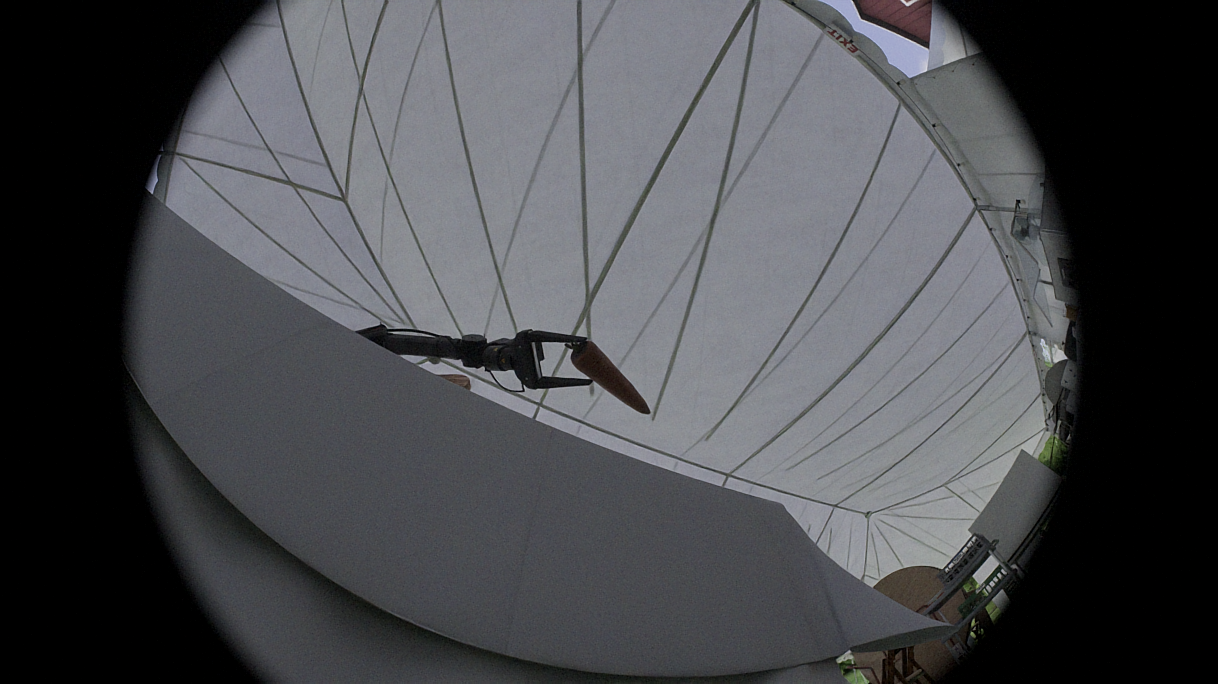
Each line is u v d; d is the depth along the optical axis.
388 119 2.170
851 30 1.185
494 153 2.368
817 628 0.195
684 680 0.133
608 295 3.036
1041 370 2.140
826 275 2.554
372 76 1.895
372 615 0.109
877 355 2.951
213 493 0.092
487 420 0.290
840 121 1.765
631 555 0.216
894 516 4.939
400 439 0.213
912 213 2.001
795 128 1.906
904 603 1.798
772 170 2.150
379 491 0.164
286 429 0.153
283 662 0.052
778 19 1.403
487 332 3.515
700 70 1.796
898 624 0.149
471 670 0.103
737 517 0.317
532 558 0.180
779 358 3.168
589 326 3.272
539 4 1.572
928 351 2.755
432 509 0.176
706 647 0.155
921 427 3.502
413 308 3.470
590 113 2.103
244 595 0.063
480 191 2.593
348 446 0.178
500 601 0.142
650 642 0.150
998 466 3.757
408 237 2.907
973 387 2.906
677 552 0.236
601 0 1.532
